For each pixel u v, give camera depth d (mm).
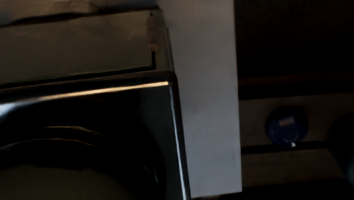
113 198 302
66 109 336
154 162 362
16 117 336
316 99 1239
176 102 341
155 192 336
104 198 300
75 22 449
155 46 375
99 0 543
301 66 1487
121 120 343
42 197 293
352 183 1180
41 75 351
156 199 339
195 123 631
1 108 332
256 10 1413
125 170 325
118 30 417
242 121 1258
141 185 332
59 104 333
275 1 1403
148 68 350
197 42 575
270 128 1237
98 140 332
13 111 334
